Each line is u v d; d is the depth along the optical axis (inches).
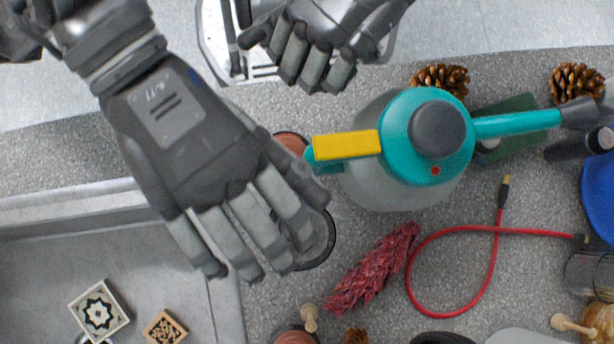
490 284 26.38
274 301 26.30
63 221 27.40
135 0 12.92
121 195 26.52
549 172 26.78
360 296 25.41
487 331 26.21
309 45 17.33
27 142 26.79
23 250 33.02
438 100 15.82
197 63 63.50
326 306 26.29
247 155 13.39
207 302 32.88
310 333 24.79
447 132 15.69
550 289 26.36
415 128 15.70
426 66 25.50
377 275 24.77
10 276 32.89
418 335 23.93
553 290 26.35
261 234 13.90
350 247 26.49
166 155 13.07
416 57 63.65
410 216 26.60
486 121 17.34
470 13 64.09
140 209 27.21
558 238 26.54
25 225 26.74
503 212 26.63
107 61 12.56
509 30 63.98
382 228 26.56
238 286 26.29
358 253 26.47
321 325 26.23
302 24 16.81
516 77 27.11
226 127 13.39
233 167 13.29
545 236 26.55
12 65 63.49
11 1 11.63
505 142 25.60
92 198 26.51
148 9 13.08
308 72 17.61
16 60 18.29
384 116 17.18
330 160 17.28
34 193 26.52
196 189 13.06
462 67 24.08
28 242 33.06
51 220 26.52
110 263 33.01
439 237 26.54
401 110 17.11
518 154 26.83
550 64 27.18
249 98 26.97
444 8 64.11
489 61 27.16
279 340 24.32
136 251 33.07
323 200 14.60
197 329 32.76
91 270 32.97
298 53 17.44
